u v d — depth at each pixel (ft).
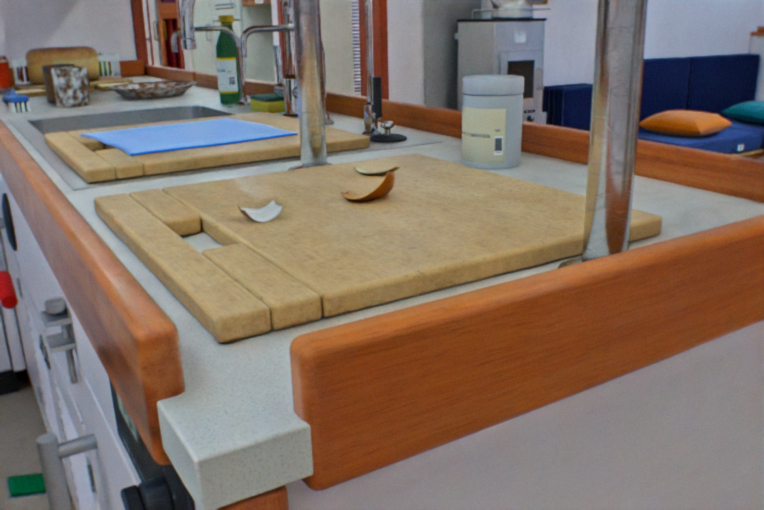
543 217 2.041
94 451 2.773
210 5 16.661
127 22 8.699
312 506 1.244
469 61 10.842
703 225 2.143
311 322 1.520
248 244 1.862
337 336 1.139
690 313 1.601
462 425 1.310
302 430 1.135
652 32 13.508
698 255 1.561
